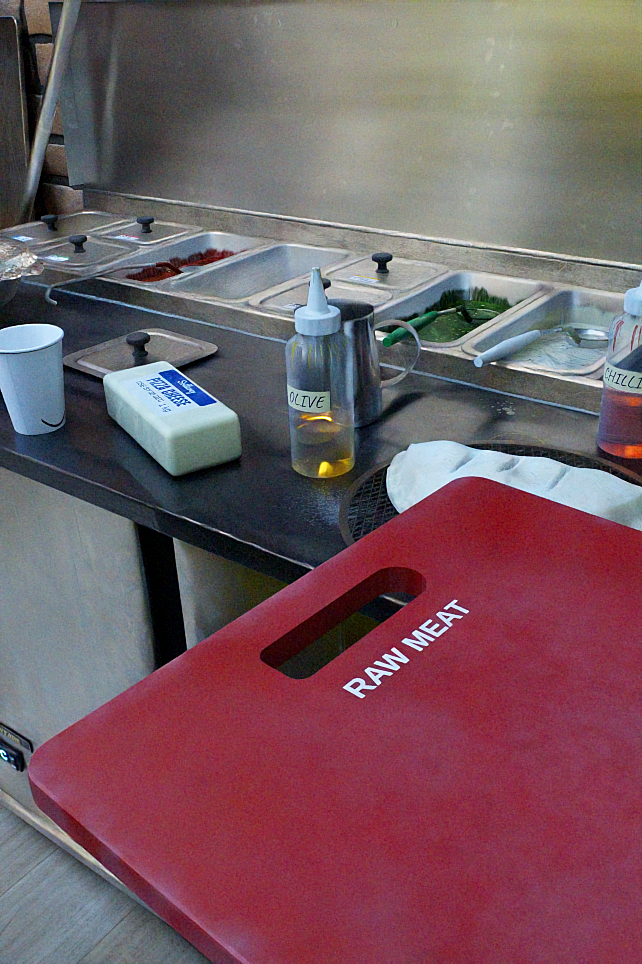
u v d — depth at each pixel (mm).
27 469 1055
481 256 1487
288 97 1607
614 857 306
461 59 1400
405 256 1572
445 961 277
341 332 958
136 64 1785
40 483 1110
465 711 369
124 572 1076
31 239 1768
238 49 1633
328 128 1581
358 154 1563
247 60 1630
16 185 2115
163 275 1689
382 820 323
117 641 1149
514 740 354
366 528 887
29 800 1587
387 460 1002
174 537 938
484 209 1463
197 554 978
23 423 1088
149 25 1733
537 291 1423
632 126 1288
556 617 420
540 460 881
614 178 1327
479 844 313
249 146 1693
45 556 1172
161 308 1473
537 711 367
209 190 1787
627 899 293
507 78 1368
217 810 330
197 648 409
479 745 353
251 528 895
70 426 1114
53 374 1072
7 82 2036
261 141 1673
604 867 303
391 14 1441
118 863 316
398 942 282
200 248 1767
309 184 1644
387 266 1524
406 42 1442
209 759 351
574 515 496
